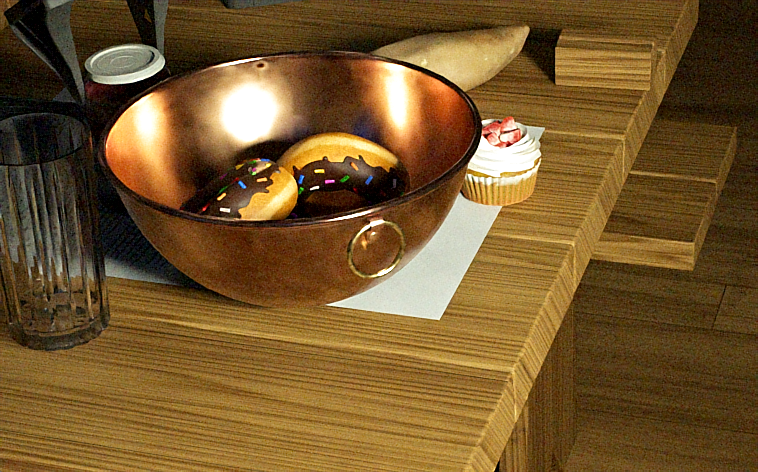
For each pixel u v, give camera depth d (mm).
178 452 1203
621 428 2500
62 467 1198
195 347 1307
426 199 1249
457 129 1359
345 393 1251
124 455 1203
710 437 2474
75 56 1399
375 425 1219
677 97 3327
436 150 1383
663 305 2751
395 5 1796
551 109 1594
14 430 1232
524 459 2215
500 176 1437
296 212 1364
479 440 1201
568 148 1532
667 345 2662
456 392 1246
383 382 1260
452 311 1331
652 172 2126
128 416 1240
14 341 1324
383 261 1265
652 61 1612
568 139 1546
